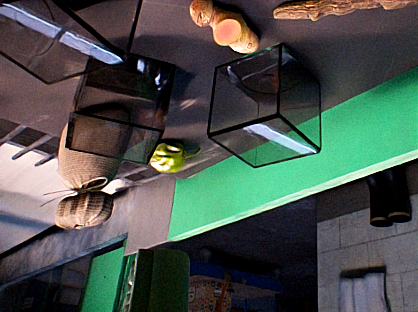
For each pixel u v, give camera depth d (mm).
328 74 476
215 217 637
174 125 574
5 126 732
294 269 5079
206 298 4295
